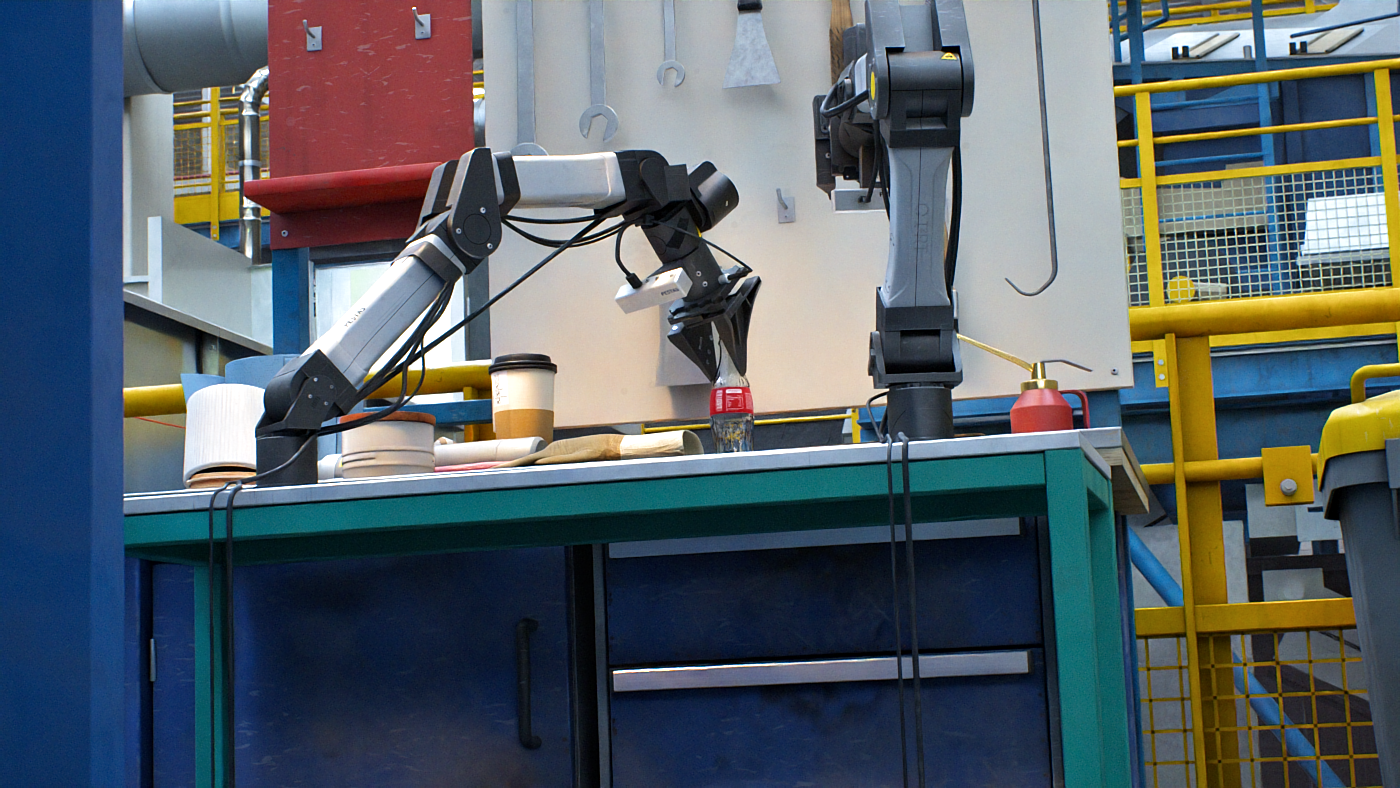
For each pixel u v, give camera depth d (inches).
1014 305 118.67
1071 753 80.83
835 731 99.30
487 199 101.41
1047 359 111.77
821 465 84.55
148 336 268.58
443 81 128.17
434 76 128.34
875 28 87.09
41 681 36.34
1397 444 92.37
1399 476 92.18
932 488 83.42
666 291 105.62
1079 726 80.89
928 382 89.11
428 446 104.89
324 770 104.00
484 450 108.06
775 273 121.77
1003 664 96.92
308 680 104.77
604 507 86.45
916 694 81.12
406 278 99.58
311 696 104.63
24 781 36.12
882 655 99.37
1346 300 119.08
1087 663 81.12
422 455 104.42
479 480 87.79
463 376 129.36
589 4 126.26
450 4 128.72
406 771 103.13
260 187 125.00
